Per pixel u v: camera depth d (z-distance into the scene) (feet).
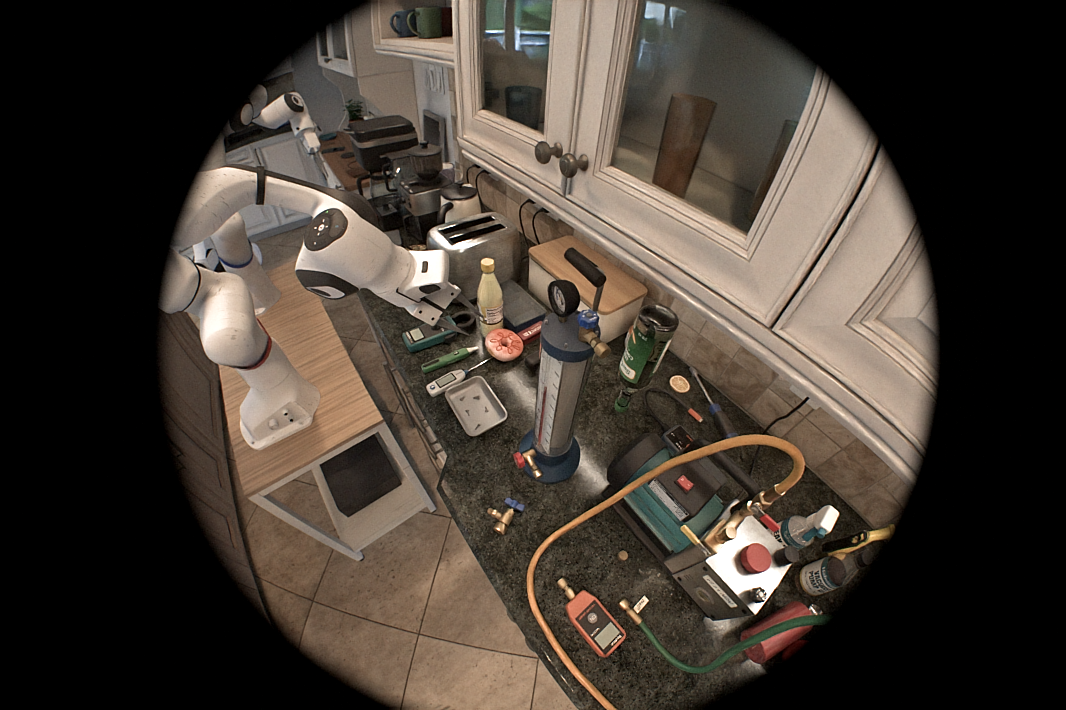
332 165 6.148
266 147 7.735
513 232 3.192
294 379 2.620
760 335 1.221
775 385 2.410
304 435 2.691
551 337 1.422
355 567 4.169
